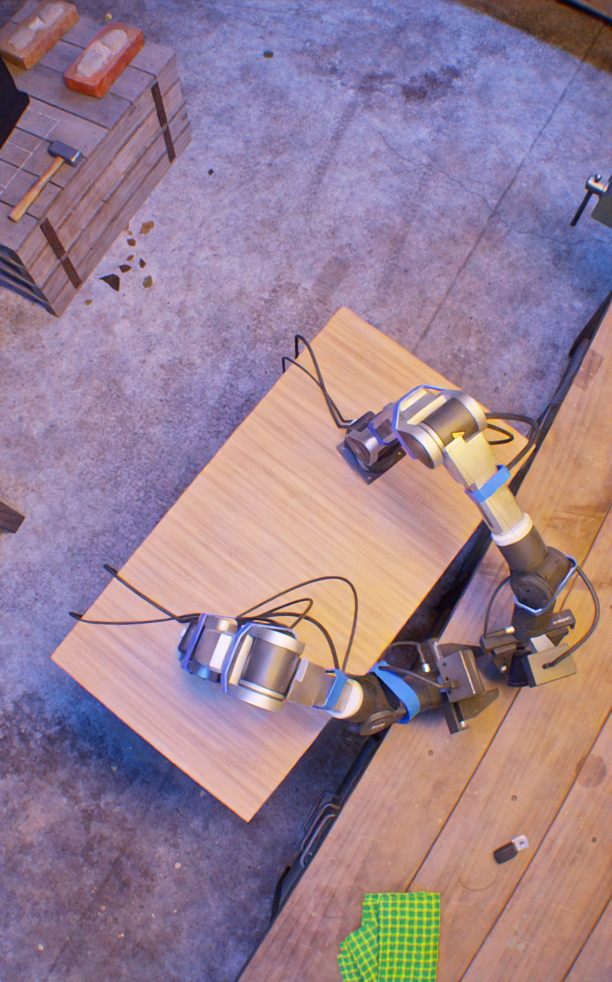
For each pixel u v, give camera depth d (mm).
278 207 2588
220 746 1349
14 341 2489
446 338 2482
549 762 1363
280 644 978
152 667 1379
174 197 2600
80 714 2235
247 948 2087
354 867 1325
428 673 1231
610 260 2548
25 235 2077
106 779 2194
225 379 2454
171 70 2268
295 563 1418
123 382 2454
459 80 2713
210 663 1021
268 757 1345
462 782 1357
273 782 1335
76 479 2387
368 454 1296
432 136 2654
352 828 1341
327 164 2626
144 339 2485
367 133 2656
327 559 1420
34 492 2379
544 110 2685
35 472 2393
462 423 1037
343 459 1459
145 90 2201
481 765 1364
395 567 1416
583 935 1291
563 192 2606
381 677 1190
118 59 2143
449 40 2758
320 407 1481
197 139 2654
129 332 2491
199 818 2171
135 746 2216
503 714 1383
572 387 1516
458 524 1433
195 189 2607
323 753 2212
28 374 2463
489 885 1316
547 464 1482
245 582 1411
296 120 2669
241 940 2093
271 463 1458
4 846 2147
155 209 2591
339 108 2681
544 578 1080
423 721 1381
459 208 2588
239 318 2499
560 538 1451
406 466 1456
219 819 2171
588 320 2498
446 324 2493
